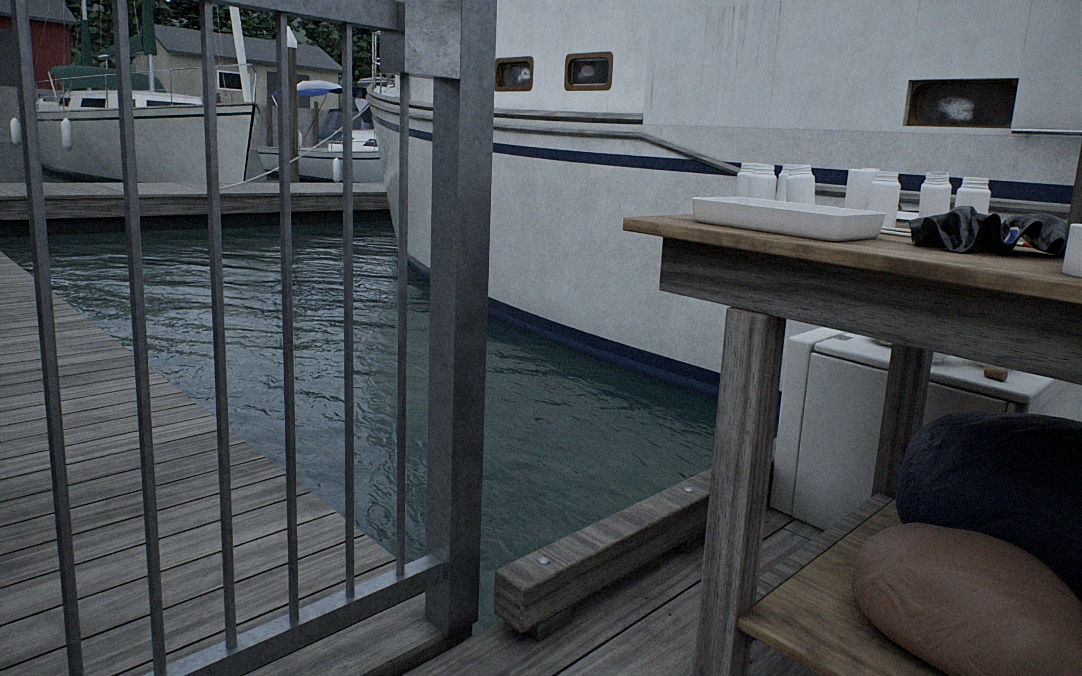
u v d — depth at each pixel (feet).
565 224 17.289
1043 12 10.239
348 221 4.030
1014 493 4.162
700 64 14.208
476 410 4.785
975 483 4.283
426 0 3.996
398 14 3.964
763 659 4.917
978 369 5.974
